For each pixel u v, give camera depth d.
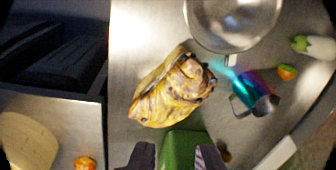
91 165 0.574
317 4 0.341
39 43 0.961
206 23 0.345
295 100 0.540
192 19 0.318
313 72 0.472
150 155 0.072
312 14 0.358
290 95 0.521
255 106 0.438
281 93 0.510
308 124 0.494
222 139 0.622
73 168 0.633
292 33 0.387
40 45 0.977
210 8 0.337
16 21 0.895
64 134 0.505
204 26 0.343
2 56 0.561
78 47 0.915
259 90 0.372
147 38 0.364
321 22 0.371
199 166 0.074
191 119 0.535
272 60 0.431
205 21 0.344
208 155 0.074
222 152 0.651
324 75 0.439
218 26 0.353
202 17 0.339
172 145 0.493
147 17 0.337
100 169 0.649
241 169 0.772
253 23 0.328
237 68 0.435
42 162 0.425
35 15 1.043
